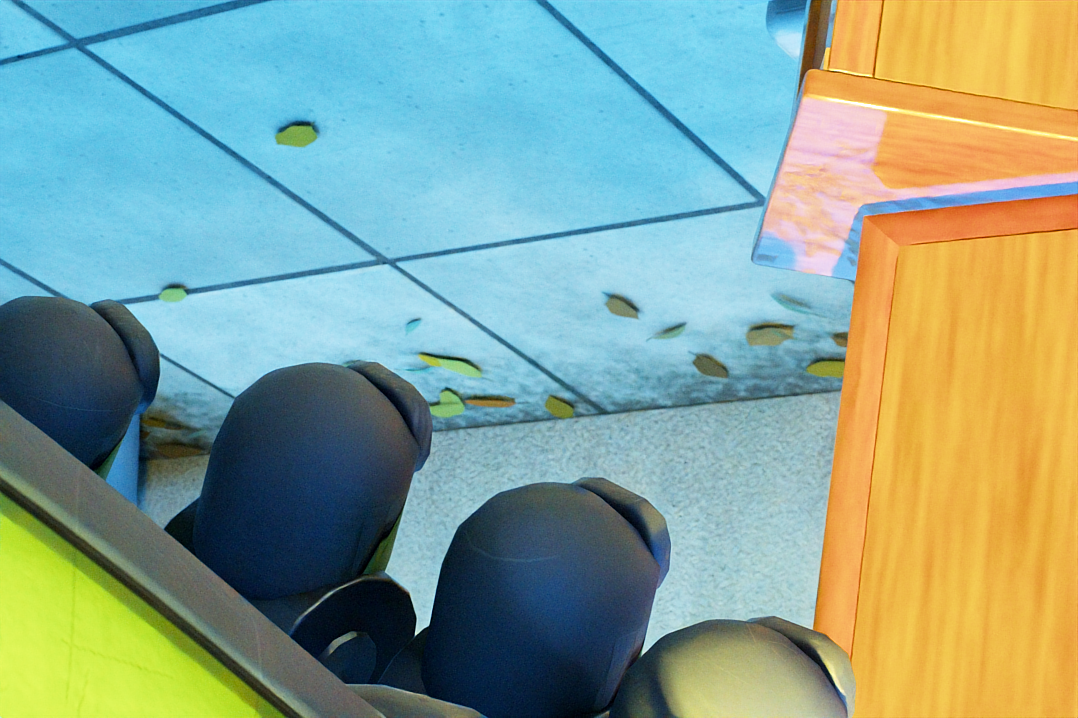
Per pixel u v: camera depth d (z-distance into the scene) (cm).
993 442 19.9
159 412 270.3
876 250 21.3
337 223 215.5
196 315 241.3
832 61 20.4
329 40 184.1
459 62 183.8
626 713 14.7
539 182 200.7
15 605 8.1
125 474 260.5
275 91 193.4
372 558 16.8
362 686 10.3
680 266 211.6
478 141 195.5
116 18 186.8
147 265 231.6
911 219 21.2
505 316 228.6
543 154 195.8
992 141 20.4
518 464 251.3
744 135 187.2
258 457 16.4
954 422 20.2
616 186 199.1
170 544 9.2
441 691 16.2
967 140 20.5
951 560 19.7
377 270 223.2
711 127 186.8
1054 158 20.5
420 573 253.0
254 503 16.4
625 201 201.4
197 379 258.8
